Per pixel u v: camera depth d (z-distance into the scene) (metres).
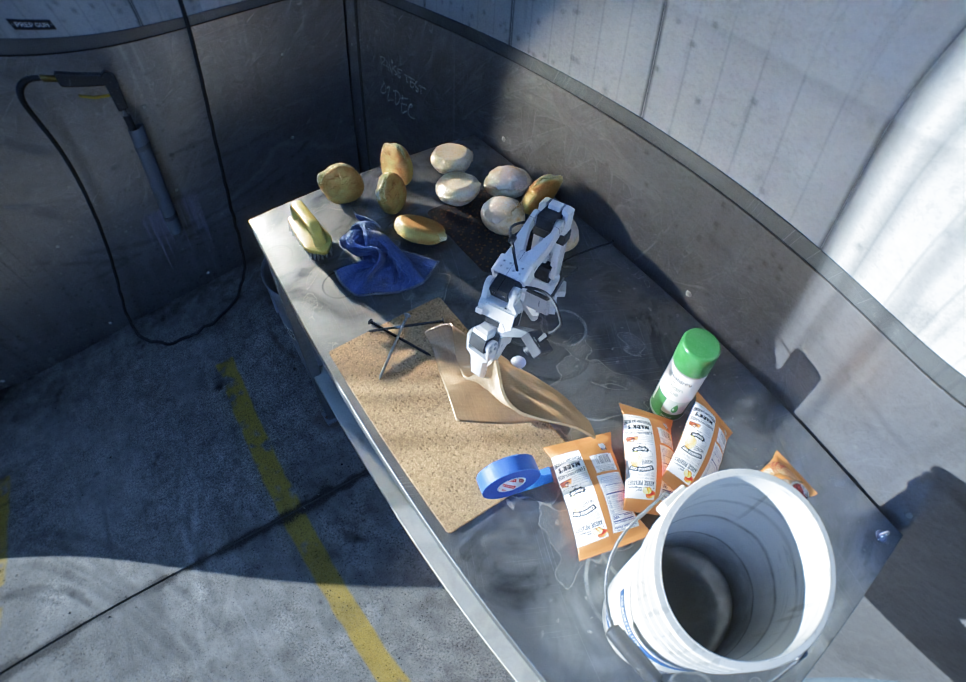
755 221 0.798
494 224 1.100
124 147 1.540
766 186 0.745
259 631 1.357
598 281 1.064
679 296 1.045
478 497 0.772
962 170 0.481
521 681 1.107
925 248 0.550
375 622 1.422
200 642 1.304
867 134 0.552
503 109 1.247
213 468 1.686
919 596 0.757
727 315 0.951
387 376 0.896
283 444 1.772
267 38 1.620
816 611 0.432
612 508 0.726
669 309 1.028
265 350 2.016
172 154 1.698
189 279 2.148
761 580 0.581
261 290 2.213
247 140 1.887
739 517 0.588
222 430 1.783
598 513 0.722
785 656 0.395
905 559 0.753
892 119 0.519
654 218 1.005
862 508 0.763
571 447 0.802
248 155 1.939
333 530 1.597
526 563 0.717
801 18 0.548
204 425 1.788
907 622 0.801
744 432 0.860
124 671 1.227
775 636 0.473
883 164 0.552
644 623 0.478
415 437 0.829
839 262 0.684
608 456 0.783
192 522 1.551
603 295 1.041
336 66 1.898
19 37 1.196
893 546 0.717
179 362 1.953
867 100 0.531
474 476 0.793
